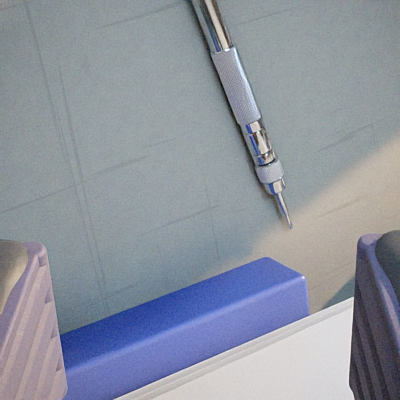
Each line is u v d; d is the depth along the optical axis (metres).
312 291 0.273
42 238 0.223
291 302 0.243
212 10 0.224
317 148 0.261
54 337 0.116
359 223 0.276
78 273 0.231
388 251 0.105
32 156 0.217
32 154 0.217
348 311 0.249
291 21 0.245
